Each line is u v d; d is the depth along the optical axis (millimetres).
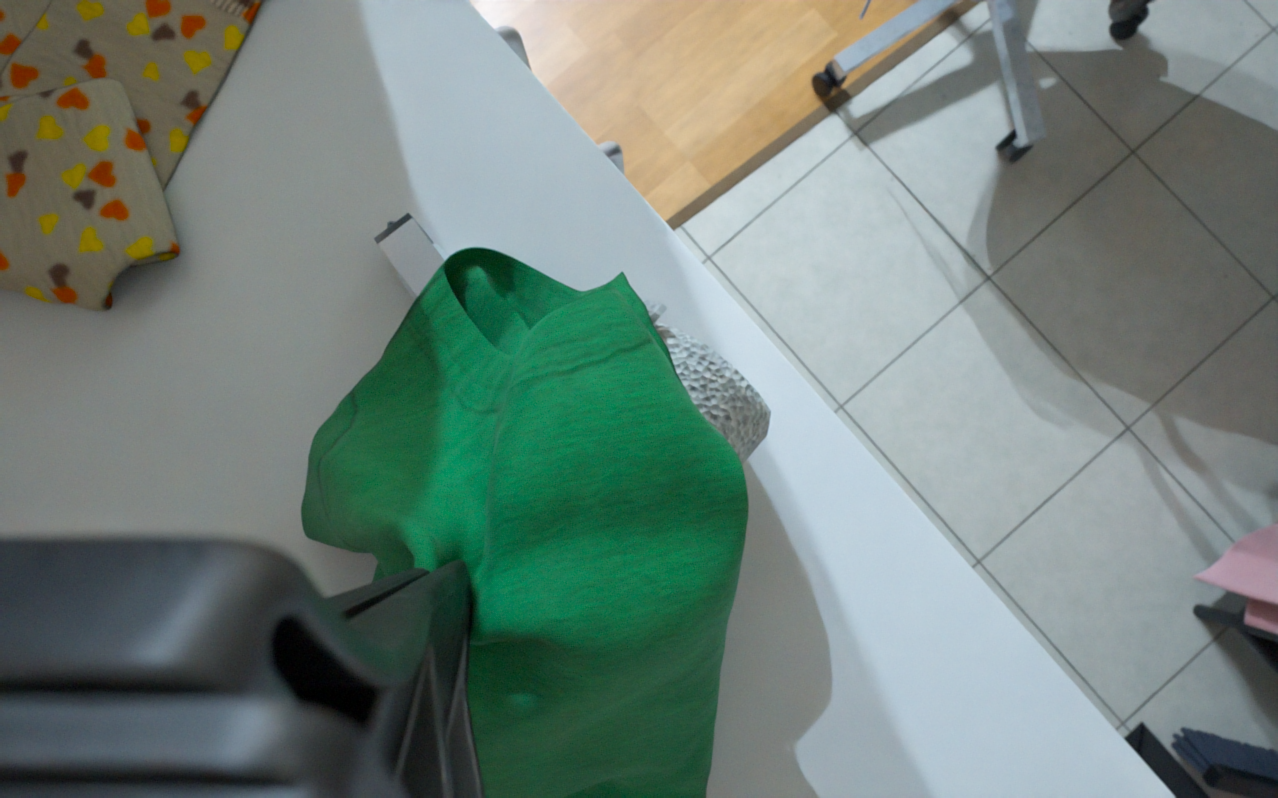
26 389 238
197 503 234
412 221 229
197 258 241
